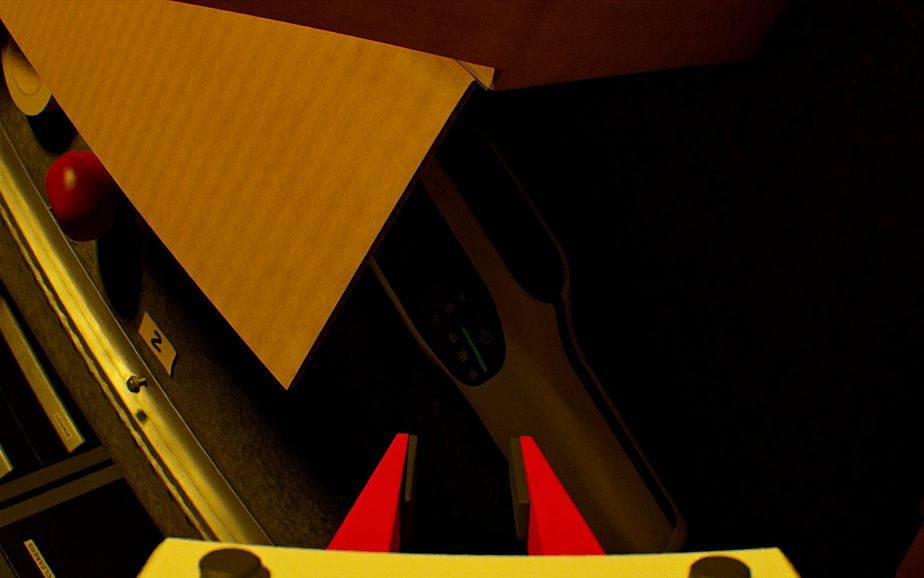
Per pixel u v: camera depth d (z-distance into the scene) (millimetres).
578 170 415
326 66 244
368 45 235
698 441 407
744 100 359
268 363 273
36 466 1594
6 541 1454
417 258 411
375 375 527
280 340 269
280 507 619
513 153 435
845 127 335
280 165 258
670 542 375
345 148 244
